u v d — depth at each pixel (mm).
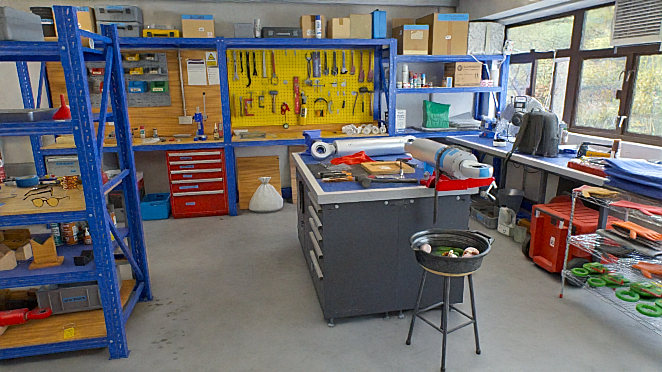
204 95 4765
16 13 2022
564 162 3471
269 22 5064
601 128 4004
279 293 3110
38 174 4400
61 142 4600
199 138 4762
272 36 4548
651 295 2512
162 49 4905
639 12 3457
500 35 5041
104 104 2404
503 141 4259
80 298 2578
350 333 2608
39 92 4467
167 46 4854
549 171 3455
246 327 2685
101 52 2554
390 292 2678
